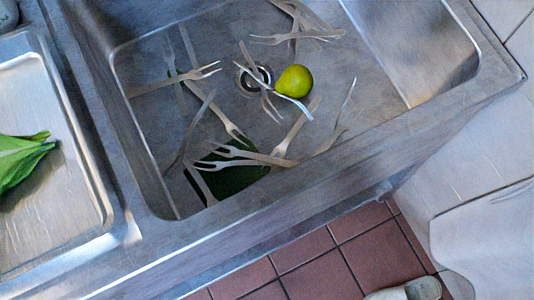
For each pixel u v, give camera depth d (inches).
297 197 28.58
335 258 59.47
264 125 41.12
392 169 37.87
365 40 43.97
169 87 42.25
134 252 26.54
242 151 39.49
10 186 27.44
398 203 61.00
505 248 36.68
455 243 44.60
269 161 39.03
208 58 43.25
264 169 39.43
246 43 43.80
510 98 33.11
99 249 26.83
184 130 40.91
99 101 29.59
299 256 59.55
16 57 30.38
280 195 27.62
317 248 59.89
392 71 42.18
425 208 54.04
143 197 27.82
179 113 41.43
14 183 27.55
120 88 42.11
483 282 46.77
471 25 31.63
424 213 54.89
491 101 31.15
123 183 27.85
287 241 52.29
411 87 40.41
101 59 39.60
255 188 27.81
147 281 30.60
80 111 29.62
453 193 46.53
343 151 28.62
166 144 40.47
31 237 26.83
